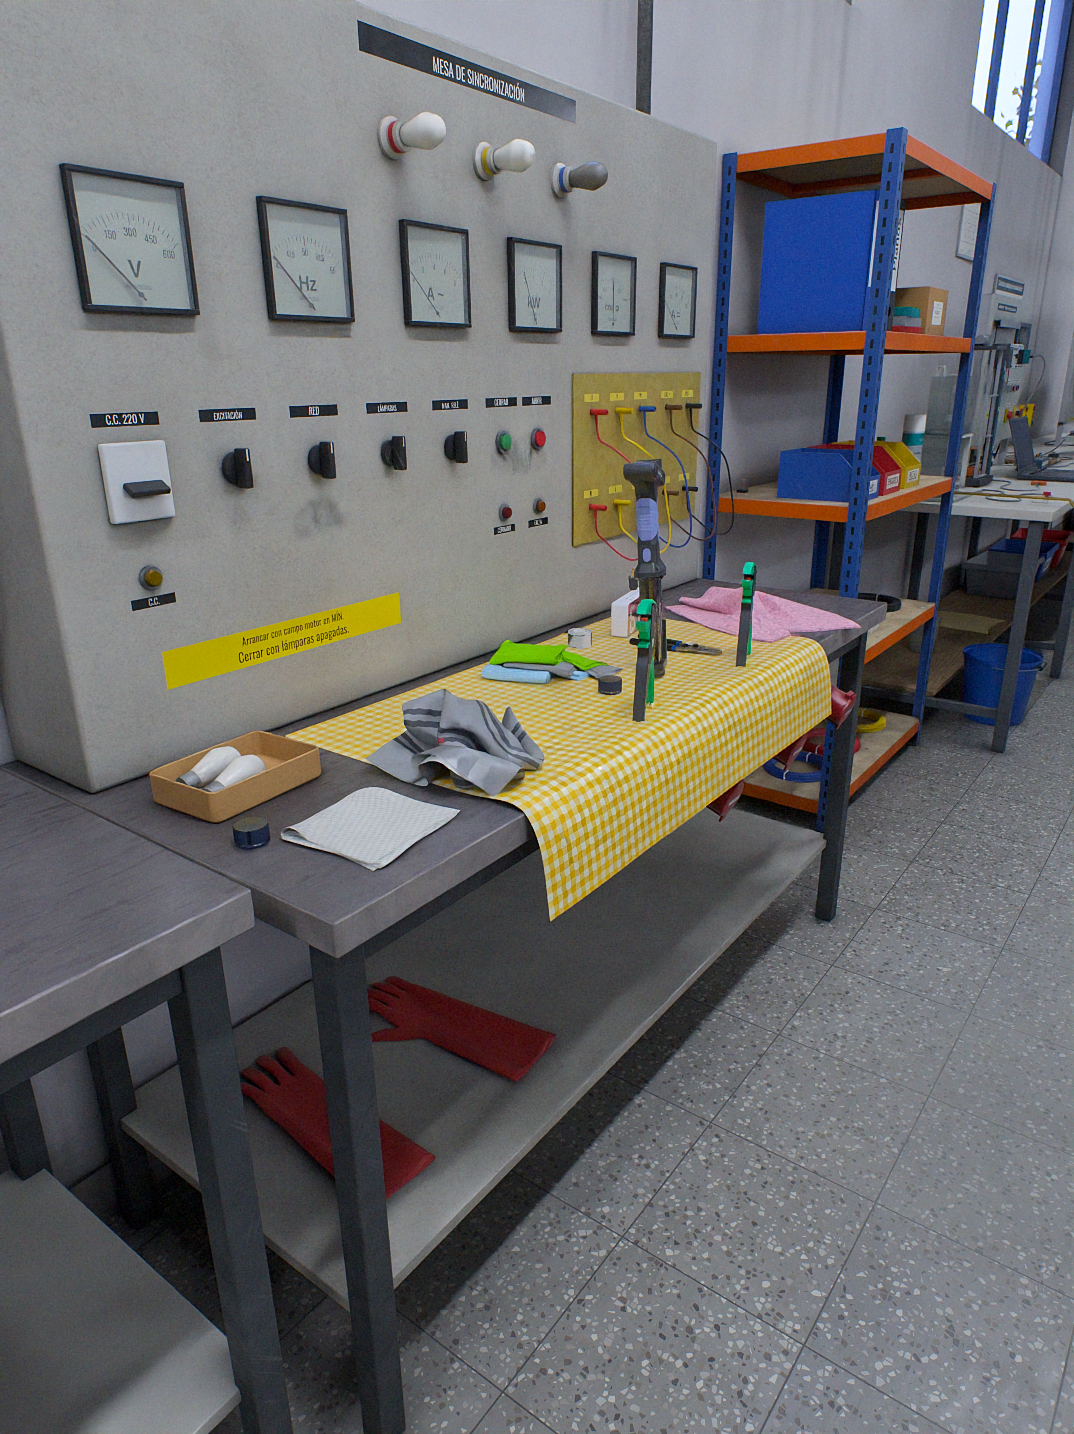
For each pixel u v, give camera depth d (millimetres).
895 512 4137
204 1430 1022
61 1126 1438
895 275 2489
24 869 882
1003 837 2751
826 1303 1382
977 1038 1926
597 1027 1630
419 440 1476
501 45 1717
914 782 3123
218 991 877
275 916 941
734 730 1478
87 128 998
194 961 848
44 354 1009
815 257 2397
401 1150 1363
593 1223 1515
